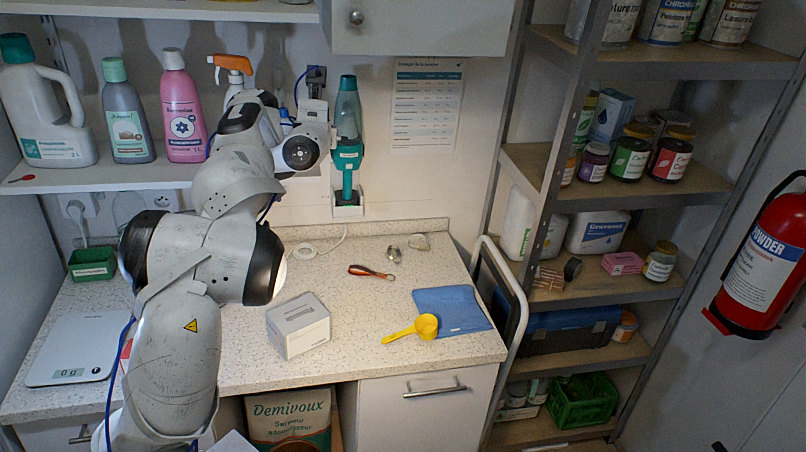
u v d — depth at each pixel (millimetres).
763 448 1394
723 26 1285
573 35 1231
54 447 1180
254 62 1323
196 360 627
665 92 1638
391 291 1464
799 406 1288
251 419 1732
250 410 1718
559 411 1996
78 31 1203
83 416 1146
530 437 1986
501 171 1675
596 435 2051
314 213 1614
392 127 1500
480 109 1533
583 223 1681
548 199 1320
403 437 1453
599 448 2081
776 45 1361
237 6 1055
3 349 1146
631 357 1806
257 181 736
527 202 1568
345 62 1371
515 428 2014
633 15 1182
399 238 1687
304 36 1313
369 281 1494
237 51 1299
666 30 1248
